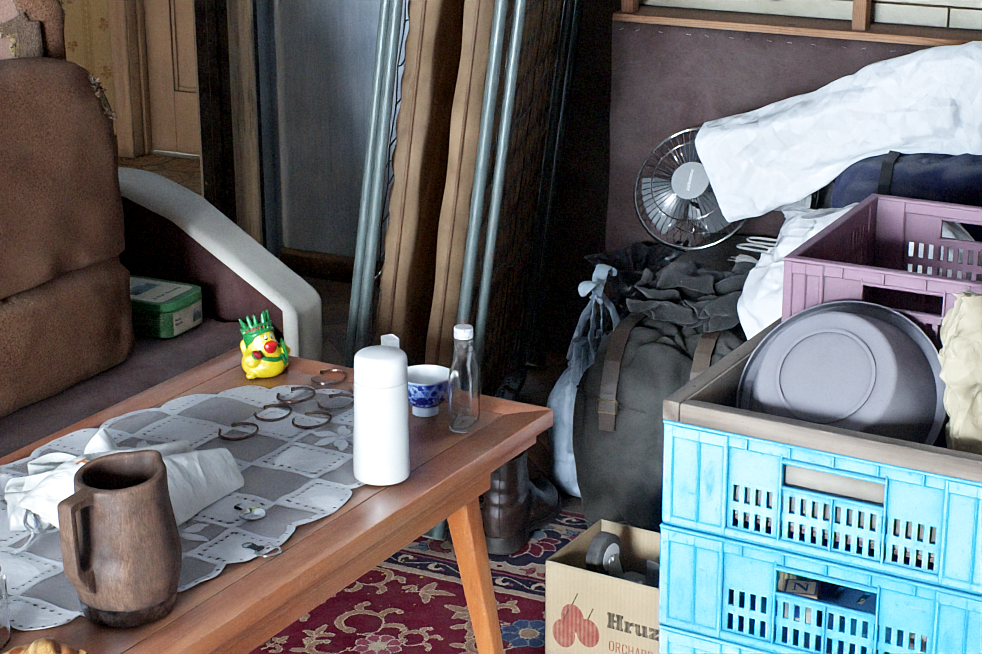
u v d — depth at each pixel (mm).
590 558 3212
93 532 2281
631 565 3345
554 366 4676
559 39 4242
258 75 5192
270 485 2720
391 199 3537
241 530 2569
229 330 3754
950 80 3633
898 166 3647
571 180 4669
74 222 3343
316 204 5299
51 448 2845
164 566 2305
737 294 3608
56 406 3371
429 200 3673
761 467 2170
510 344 4306
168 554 2311
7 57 3437
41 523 2556
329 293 5222
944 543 2078
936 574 2097
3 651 2268
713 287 3686
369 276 3542
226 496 2675
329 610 3468
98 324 3415
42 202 3260
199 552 2511
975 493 2045
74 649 2210
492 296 3920
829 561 2156
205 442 2864
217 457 2680
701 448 2199
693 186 3985
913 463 2068
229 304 3845
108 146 3424
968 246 2570
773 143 3782
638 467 3596
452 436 2888
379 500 2668
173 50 6572
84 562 2287
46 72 3291
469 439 2875
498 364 4160
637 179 4085
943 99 3641
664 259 4141
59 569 2466
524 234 4215
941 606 2101
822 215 3104
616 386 3578
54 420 3306
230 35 5168
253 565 2480
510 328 4273
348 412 2974
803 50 4000
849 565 2147
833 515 2141
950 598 2091
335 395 3033
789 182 3813
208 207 3915
